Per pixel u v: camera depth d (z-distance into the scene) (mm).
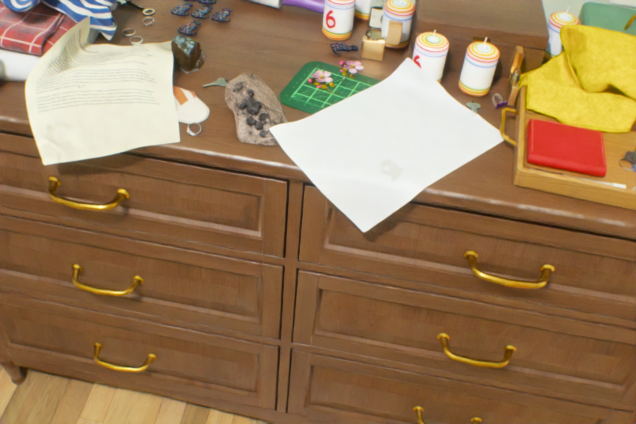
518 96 1119
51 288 1343
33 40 1054
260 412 1539
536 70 1153
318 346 1314
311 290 1202
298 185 1041
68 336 1456
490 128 1081
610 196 967
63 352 1519
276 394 1474
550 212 966
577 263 1049
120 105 1034
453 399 1364
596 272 1053
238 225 1133
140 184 1103
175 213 1140
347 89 1124
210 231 1144
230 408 1551
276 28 1241
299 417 1515
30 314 1432
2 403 1645
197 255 1193
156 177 1082
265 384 1442
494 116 1104
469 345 1231
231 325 1318
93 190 1128
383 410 1432
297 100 1096
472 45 1106
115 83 1039
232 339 1349
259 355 1373
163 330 1372
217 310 1306
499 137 1067
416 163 1014
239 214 1105
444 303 1163
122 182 1107
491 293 1126
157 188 1102
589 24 1152
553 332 1177
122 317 1367
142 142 1010
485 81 1115
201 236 1157
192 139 1021
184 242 1178
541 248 1047
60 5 1110
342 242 1115
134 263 1247
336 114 1076
